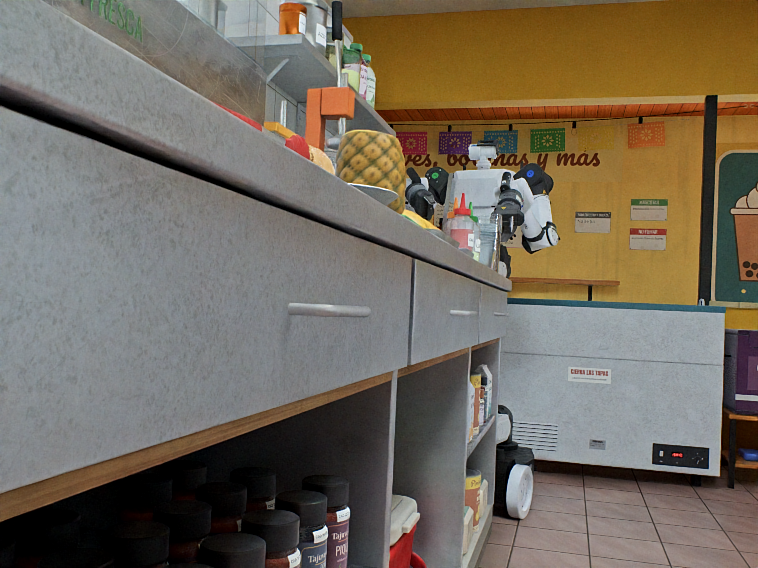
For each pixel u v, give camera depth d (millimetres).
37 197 306
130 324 375
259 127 576
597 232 5570
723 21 4098
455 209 1907
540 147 5660
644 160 5509
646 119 5516
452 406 1832
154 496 838
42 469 315
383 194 897
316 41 1975
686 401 3446
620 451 3510
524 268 5697
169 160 409
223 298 474
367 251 804
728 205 5354
